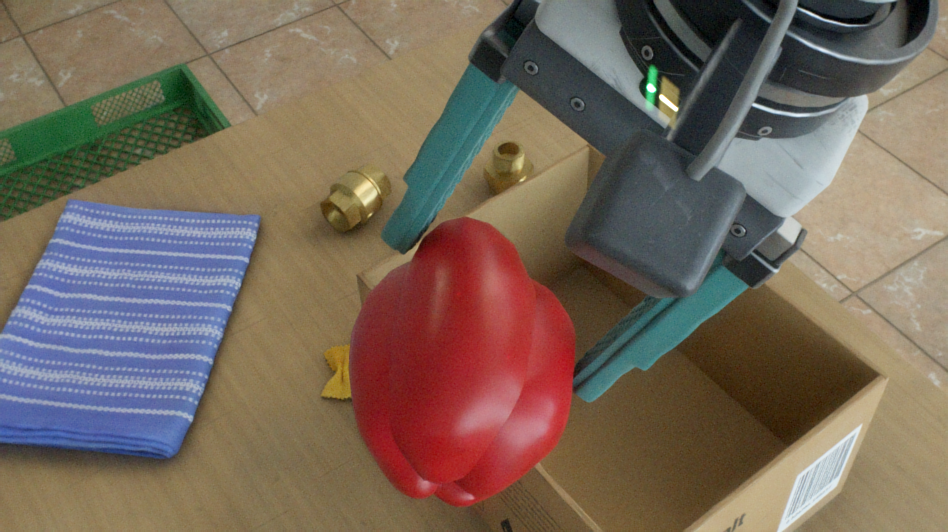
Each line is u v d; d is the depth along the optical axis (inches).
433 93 39.64
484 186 36.18
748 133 9.56
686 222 7.49
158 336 31.70
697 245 7.49
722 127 7.30
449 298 13.31
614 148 8.08
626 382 30.34
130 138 89.20
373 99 39.52
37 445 29.51
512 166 34.52
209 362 30.99
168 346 31.38
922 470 28.33
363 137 38.09
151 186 36.70
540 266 31.83
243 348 31.79
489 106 12.00
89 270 33.52
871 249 78.18
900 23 9.47
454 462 13.10
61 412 29.69
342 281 33.47
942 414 29.49
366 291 26.71
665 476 28.26
